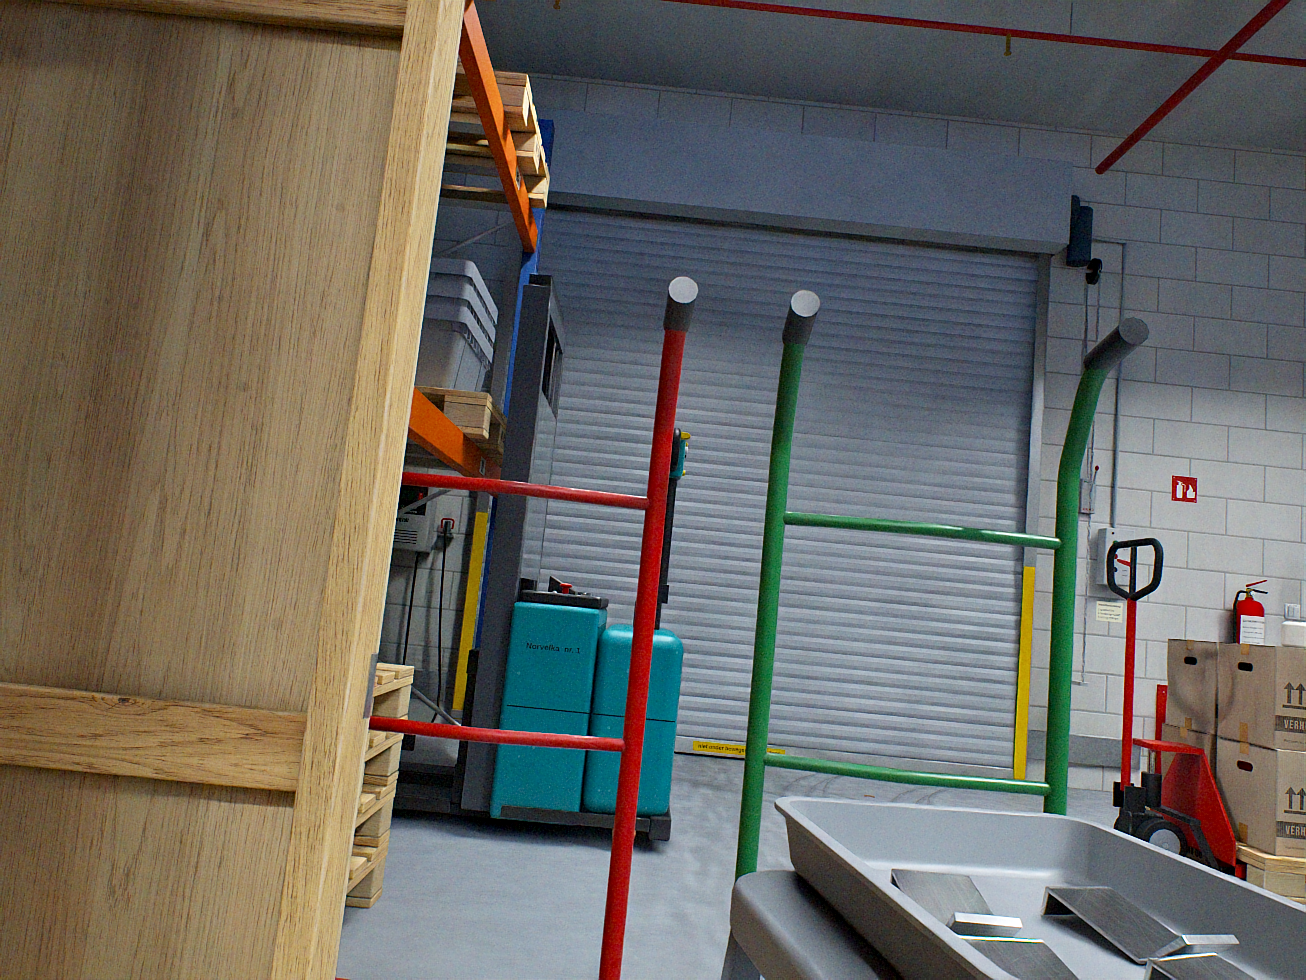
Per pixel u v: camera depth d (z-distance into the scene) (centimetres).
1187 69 492.9
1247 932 46.1
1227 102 518.7
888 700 506.9
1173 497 533.7
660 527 110.9
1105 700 519.4
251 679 86.6
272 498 88.7
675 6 482.8
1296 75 488.9
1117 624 524.6
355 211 92.3
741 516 520.2
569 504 519.7
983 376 536.1
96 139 92.7
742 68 532.1
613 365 531.5
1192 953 43.9
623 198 518.5
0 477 88.5
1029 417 532.8
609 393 529.3
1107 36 472.6
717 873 281.5
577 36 517.2
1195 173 558.0
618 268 540.5
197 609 87.3
